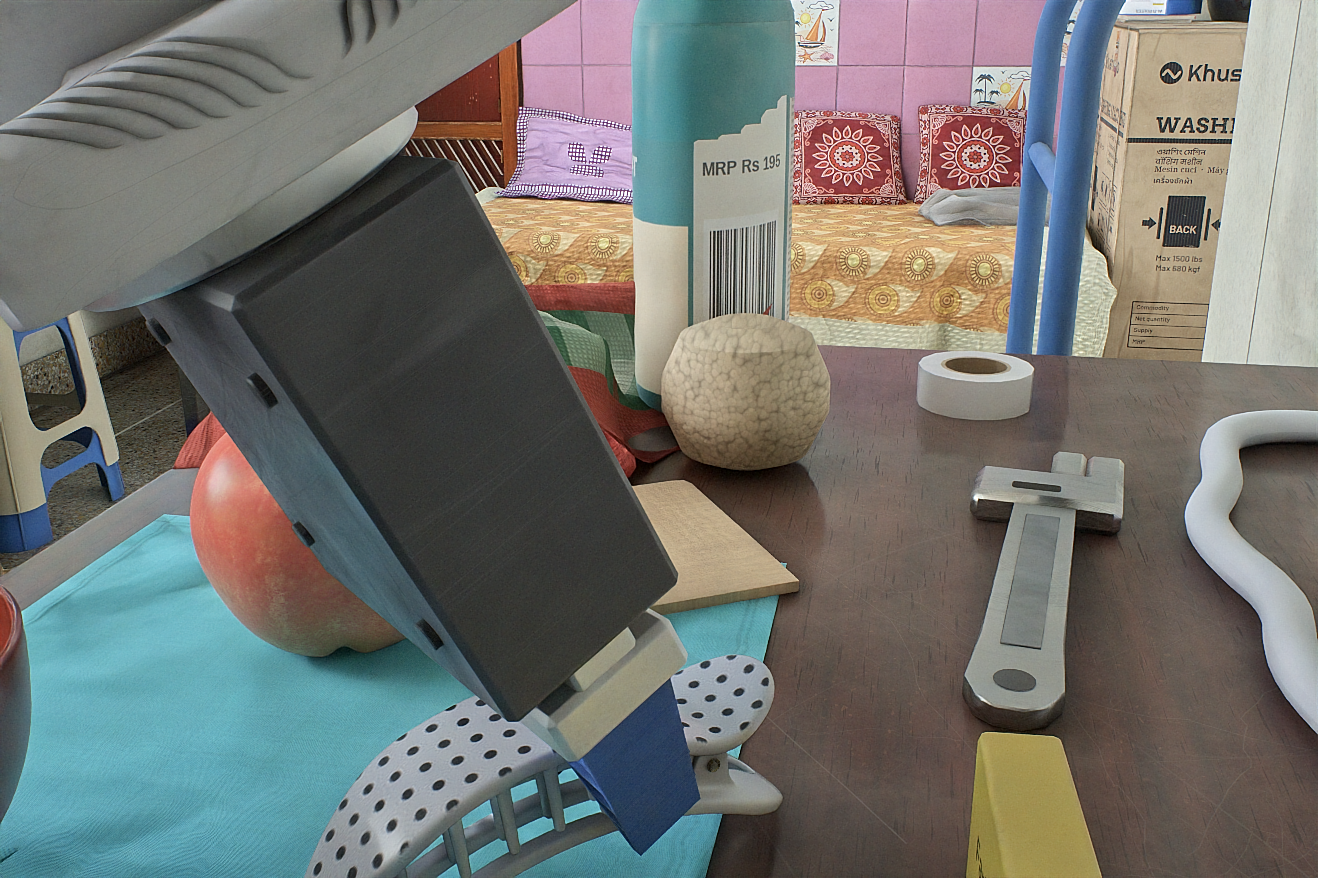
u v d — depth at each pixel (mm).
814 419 525
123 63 145
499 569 211
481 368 202
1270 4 984
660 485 517
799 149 3864
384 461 196
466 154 4177
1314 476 531
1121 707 363
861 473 539
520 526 212
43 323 144
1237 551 428
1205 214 3165
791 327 534
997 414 603
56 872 297
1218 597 427
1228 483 487
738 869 297
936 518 493
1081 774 332
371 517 198
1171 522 487
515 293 202
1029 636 385
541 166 4040
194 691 374
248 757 341
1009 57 3761
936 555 461
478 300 199
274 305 181
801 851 303
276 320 182
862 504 507
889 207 3754
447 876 295
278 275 181
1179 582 438
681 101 557
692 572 437
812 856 302
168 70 144
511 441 208
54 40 171
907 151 3907
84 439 2638
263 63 147
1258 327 966
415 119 216
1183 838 307
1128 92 3156
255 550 356
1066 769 266
